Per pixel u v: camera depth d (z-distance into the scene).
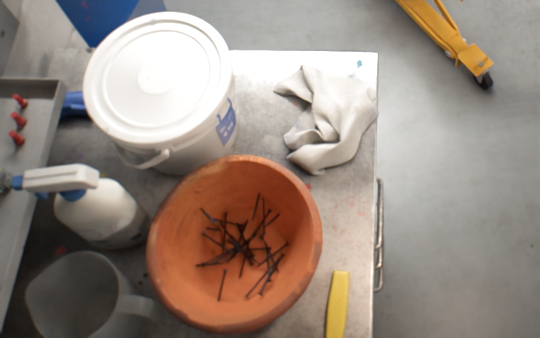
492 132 2.172
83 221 0.995
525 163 2.119
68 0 1.823
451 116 2.202
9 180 1.037
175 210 1.064
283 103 1.254
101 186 0.994
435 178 2.101
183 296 1.012
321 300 1.083
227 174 1.093
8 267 0.965
